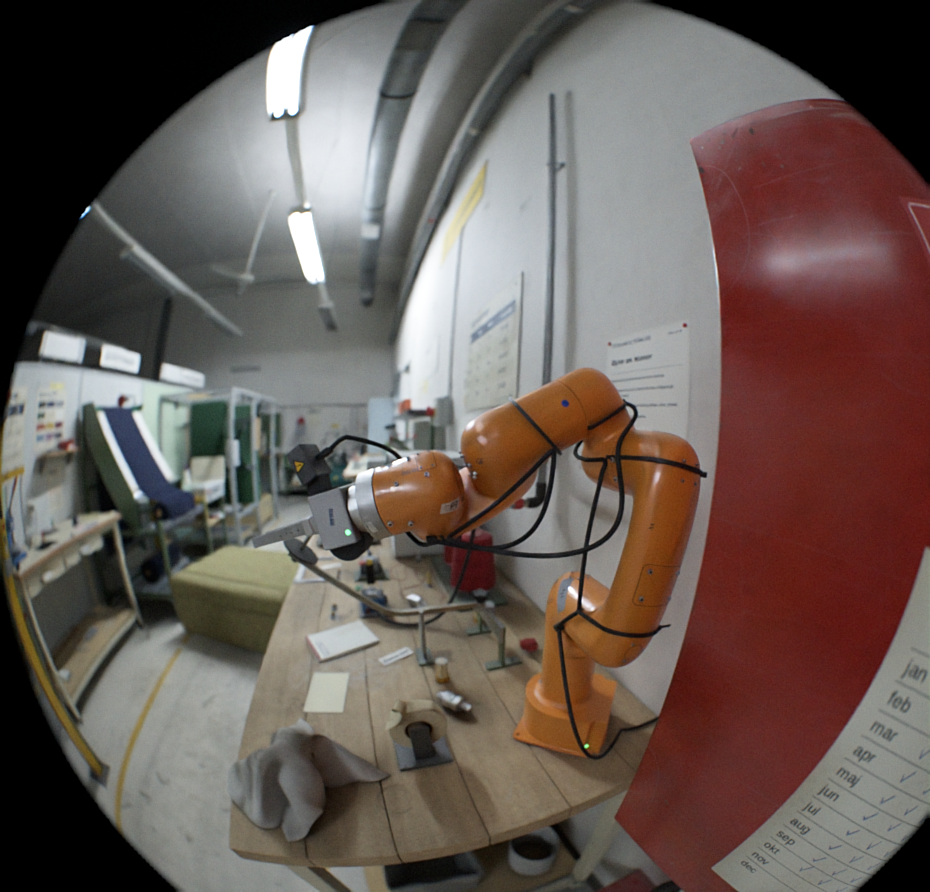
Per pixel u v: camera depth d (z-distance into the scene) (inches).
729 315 6.69
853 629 4.29
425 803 13.12
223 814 22.54
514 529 42.76
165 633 58.60
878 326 3.42
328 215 133.90
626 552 13.03
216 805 23.40
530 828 12.53
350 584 38.51
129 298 123.92
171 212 67.42
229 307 197.93
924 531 3.05
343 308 242.96
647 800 8.95
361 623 30.01
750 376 6.49
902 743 2.31
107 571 56.45
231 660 59.48
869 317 3.54
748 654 6.61
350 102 53.89
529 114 31.59
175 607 65.63
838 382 4.56
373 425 216.29
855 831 2.04
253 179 80.03
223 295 191.94
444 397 70.27
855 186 2.28
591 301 26.03
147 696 36.08
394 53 24.48
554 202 27.58
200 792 23.86
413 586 39.81
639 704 21.52
